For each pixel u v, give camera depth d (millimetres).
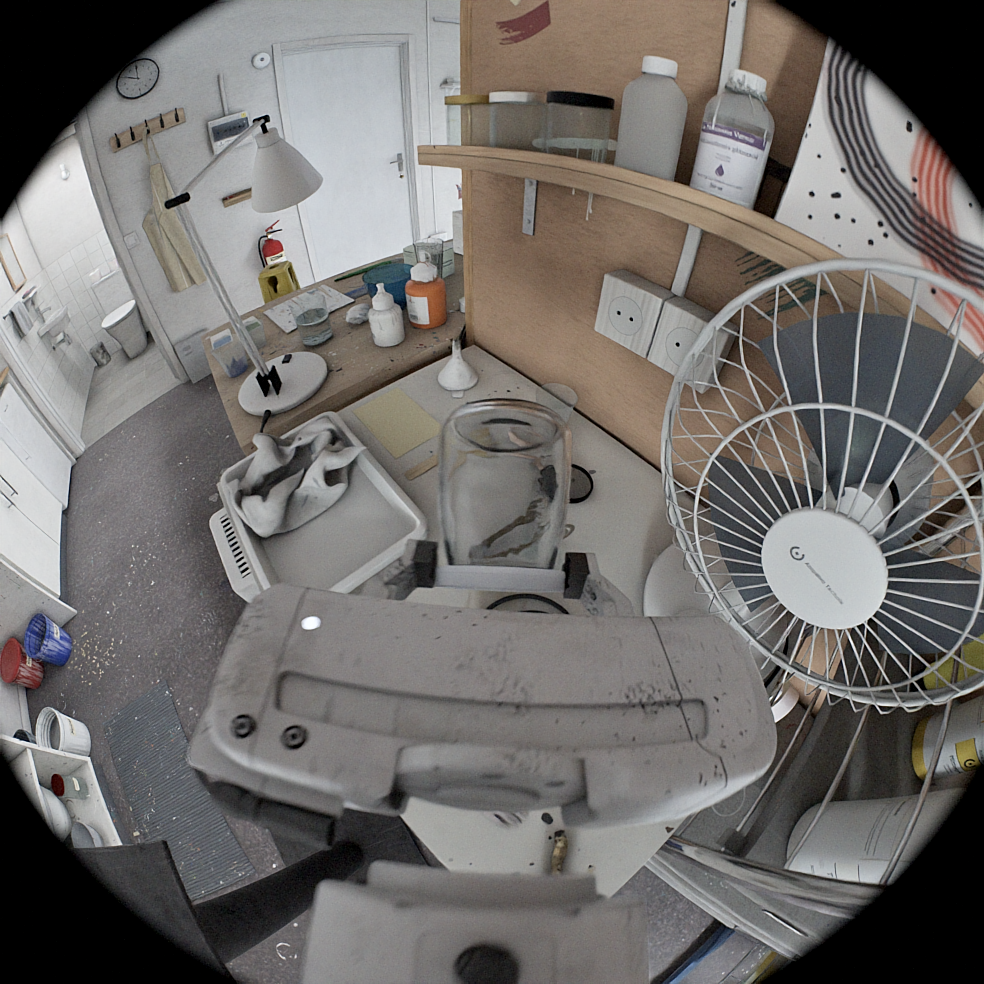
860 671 295
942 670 224
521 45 292
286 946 528
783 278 152
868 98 89
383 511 514
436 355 786
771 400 374
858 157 123
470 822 293
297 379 665
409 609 137
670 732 101
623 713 108
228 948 195
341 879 615
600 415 621
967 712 162
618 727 104
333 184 2087
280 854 744
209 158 1362
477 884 55
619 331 452
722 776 77
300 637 120
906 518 166
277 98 1348
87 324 2230
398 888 56
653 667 120
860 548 135
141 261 1472
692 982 441
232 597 1294
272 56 1102
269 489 526
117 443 1824
